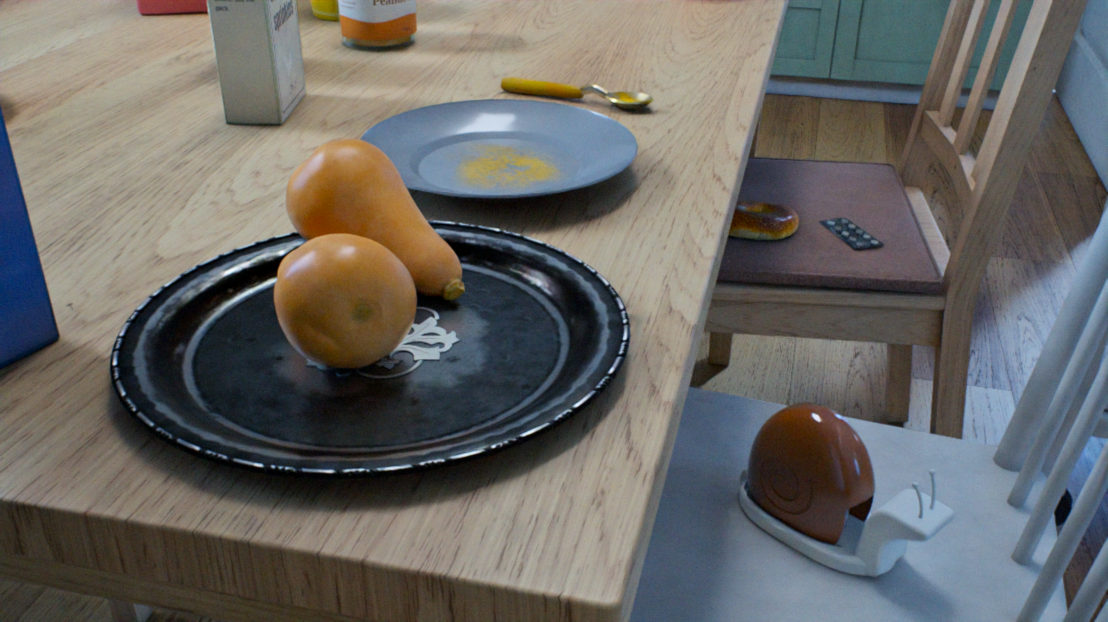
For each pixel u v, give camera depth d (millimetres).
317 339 508
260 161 793
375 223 594
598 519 441
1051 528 893
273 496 452
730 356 1981
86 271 634
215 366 540
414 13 1069
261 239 675
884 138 3072
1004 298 2222
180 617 1417
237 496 452
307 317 503
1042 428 879
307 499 451
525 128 831
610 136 796
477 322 582
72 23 1136
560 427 498
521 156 794
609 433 494
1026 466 897
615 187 756
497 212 716
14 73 977
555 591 404
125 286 618
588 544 427
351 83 965
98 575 541
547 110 843
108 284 620
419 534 432
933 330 1340
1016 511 910
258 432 491
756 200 1436
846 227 1417
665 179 770
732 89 960
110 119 871
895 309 1333
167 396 500
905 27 3189
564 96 924
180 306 576
